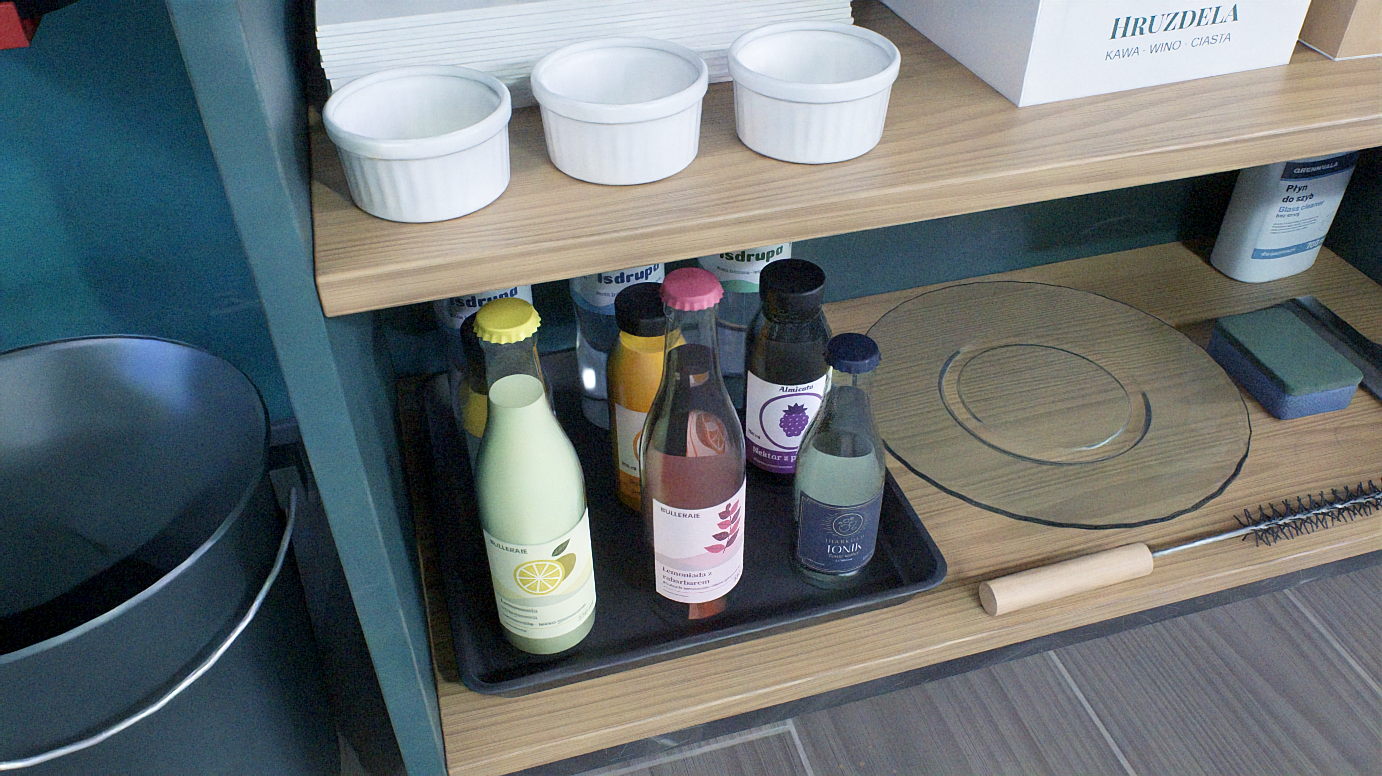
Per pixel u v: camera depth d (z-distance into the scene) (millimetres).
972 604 680
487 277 410
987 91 509
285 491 553
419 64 476
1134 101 499
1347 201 969
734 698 629
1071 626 684
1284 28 516
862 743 723
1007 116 488
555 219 421
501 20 474
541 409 548
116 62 675
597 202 431
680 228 420
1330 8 530
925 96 505
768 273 672
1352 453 784
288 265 382
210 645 511
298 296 390
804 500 645
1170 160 469
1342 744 720
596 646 654
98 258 749
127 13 660
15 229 721
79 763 496
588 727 614
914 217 449
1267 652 778
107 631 458
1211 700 747
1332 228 990
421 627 612
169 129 709
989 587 664
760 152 459
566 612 618
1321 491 726
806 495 642
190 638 497
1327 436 799
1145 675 763
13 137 685
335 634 797
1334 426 807
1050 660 774
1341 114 487
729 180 444
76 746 474
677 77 462
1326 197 912
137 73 683
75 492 650
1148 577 696
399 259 400
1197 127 478
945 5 537
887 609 678
